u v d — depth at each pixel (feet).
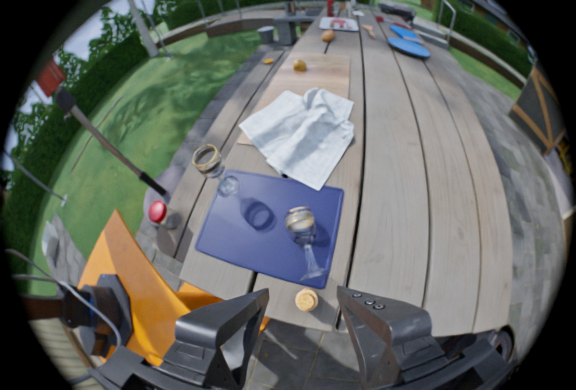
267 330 2.811
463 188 1.015
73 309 0.562
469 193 0.990
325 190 1.142
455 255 0.843
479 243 0.828
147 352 0.818
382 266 0.911
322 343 2.599
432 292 0.786
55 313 0.347
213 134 2.936
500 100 4.889
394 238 0.966
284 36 7.154
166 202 3.924
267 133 1.322
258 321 0.335
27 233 4.728
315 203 1.114
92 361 2.095
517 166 3.279
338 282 0.912
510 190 3.043
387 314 0.204
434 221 0.962
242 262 1.011
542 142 2.850
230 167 1.322
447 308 0.717
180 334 0.181
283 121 1.306
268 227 1.085
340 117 1.348
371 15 3.262
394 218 1.016
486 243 0.811
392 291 0.842
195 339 0.178
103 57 9.283
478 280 0.727
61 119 7.368
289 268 0.970
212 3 13.007
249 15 9.825
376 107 1.437
